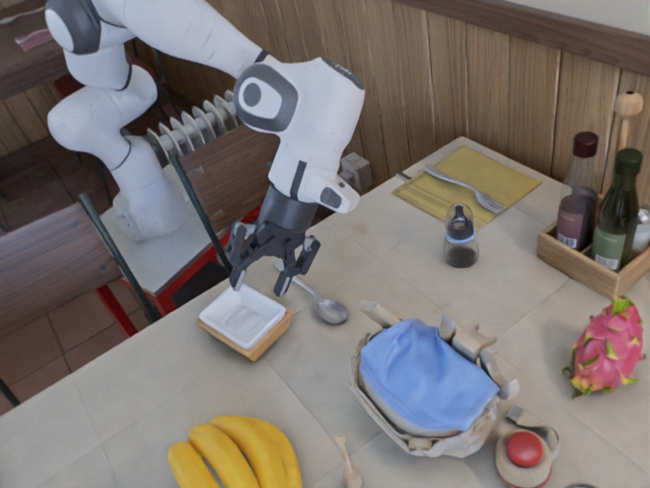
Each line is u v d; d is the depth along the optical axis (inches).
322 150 30.11
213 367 33.96
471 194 41.16
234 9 76.13
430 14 45.26
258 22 71.96
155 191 54.30
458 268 36.22
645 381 28.41
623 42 32.16
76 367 75.87
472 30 42.42
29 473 30.92
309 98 29.48
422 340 27.60
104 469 30.28
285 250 33.35
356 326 34.28
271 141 51.89
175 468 25.83
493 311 33.25
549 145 42.01
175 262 53.29
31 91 112.58
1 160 114.78
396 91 54.67
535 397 28.85
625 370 26.94
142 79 49.79
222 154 49.79
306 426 29.98
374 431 29.07
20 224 103.80
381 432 28.96
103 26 36.74
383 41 52.23
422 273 36.47
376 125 61.12
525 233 37.42
